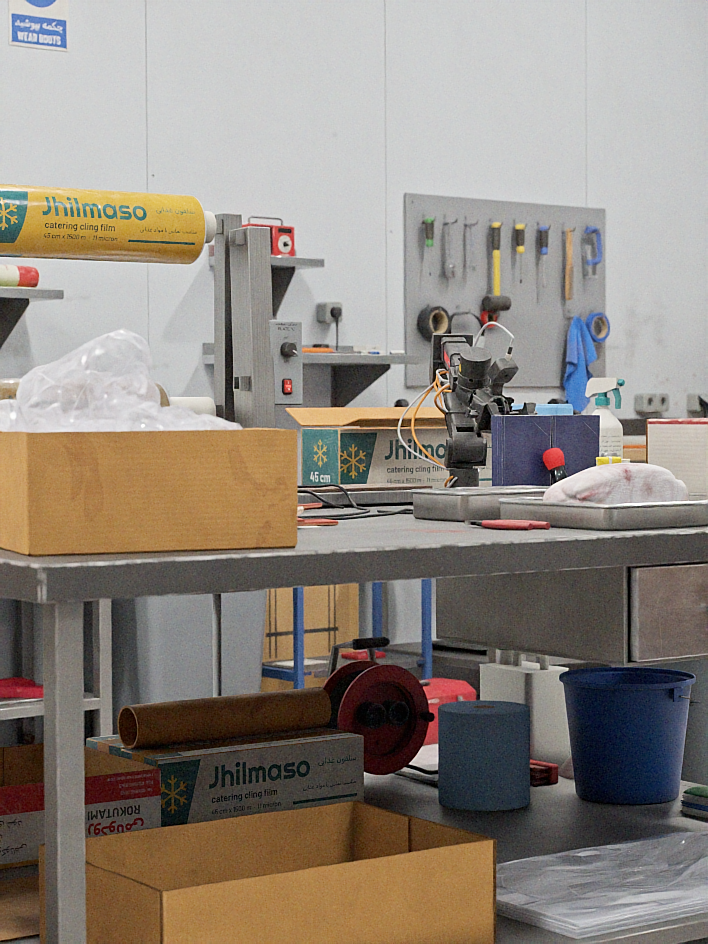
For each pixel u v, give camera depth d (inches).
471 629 136.21
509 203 294.42
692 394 318.90
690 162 319.27
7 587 103.78
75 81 249.40
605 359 307.42
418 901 119.57
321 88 273.25
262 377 151.42
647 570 123.65
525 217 296.46
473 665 263.08
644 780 165.88
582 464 149.42
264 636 263.84
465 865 121.49
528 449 146.54
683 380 319.24
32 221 142.88
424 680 253.65
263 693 167.01
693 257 320.13
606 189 307.66
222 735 163.89
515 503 131.56
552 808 165.07
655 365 315.17
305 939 115.13
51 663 103.36
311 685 268.84
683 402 319.34
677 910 129.33
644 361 313.61
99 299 252.15
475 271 290.53
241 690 239.75
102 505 106.77
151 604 231.79
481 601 135.25
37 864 145.60
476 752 163.96
